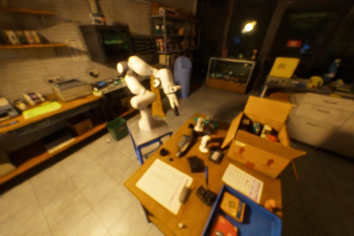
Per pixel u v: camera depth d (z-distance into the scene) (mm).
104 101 2462
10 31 1226
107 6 1992
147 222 1139
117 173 1543
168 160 863
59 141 1724
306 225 1126
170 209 616
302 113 1735
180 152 878
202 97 3455
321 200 1298
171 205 631
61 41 1687
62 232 1079
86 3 1772
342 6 2326
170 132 1270
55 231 1085
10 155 1505
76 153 1801
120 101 2507
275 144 593
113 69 2404
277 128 966
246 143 744
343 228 1110
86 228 1102
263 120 996
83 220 1150
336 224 1133
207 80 3991
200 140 1029
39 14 1416
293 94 2096
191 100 3292
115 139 2007
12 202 1271
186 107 2969
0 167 1268
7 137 1565
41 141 1734
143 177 755
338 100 1480
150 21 2708
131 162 1677
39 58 1573
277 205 636
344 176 1522
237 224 569
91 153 1802
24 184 1424
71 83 1668
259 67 3486
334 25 2467
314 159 1730
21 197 1310
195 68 4472
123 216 1176
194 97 3453
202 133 1103
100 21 1741
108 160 1702
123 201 1283
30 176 1505
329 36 2607
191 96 3509
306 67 2966
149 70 1007
